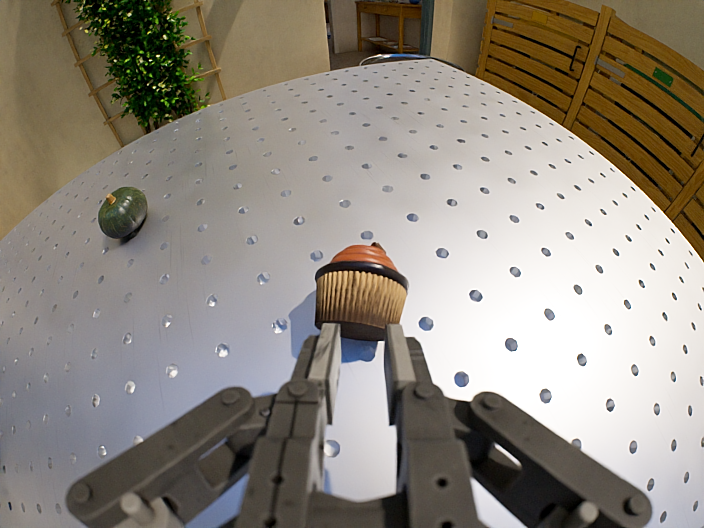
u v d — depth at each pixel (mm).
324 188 297
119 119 1052
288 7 1040
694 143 496
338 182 301
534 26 949
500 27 1142
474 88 486
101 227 244
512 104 444
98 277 244
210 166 344
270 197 294
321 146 349
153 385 178
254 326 208
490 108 424
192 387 179
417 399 68
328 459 152
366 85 486
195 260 249
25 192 892
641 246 235
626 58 614
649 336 175
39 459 114
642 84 613
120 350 194
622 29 539
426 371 86
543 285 215
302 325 207
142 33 716
